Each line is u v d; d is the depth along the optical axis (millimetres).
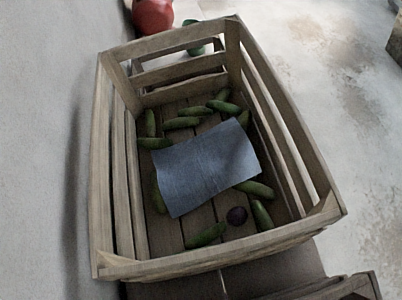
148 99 665
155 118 673
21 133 320
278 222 477
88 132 566
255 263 453
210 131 606
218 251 264
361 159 969
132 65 1139
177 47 1168
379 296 198
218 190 492
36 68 391
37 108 376
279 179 521
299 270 429
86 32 683
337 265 774
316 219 262
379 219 821
